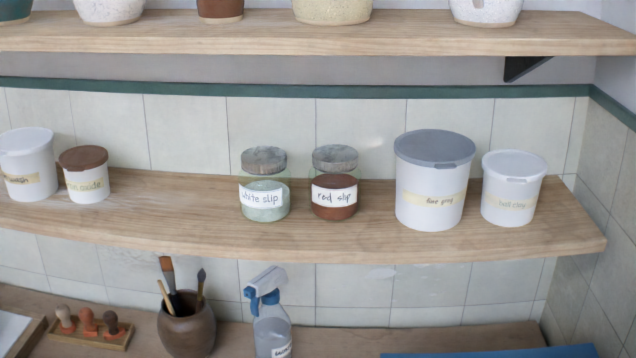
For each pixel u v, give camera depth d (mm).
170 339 802
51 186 800
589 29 631
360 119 852
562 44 580
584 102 809
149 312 968
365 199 807
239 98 864
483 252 650
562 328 801
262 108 864
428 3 809
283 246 684
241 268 941
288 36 617
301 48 612
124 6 689
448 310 924
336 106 851
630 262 611
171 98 876
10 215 727
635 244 606
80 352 831
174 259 952
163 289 786
